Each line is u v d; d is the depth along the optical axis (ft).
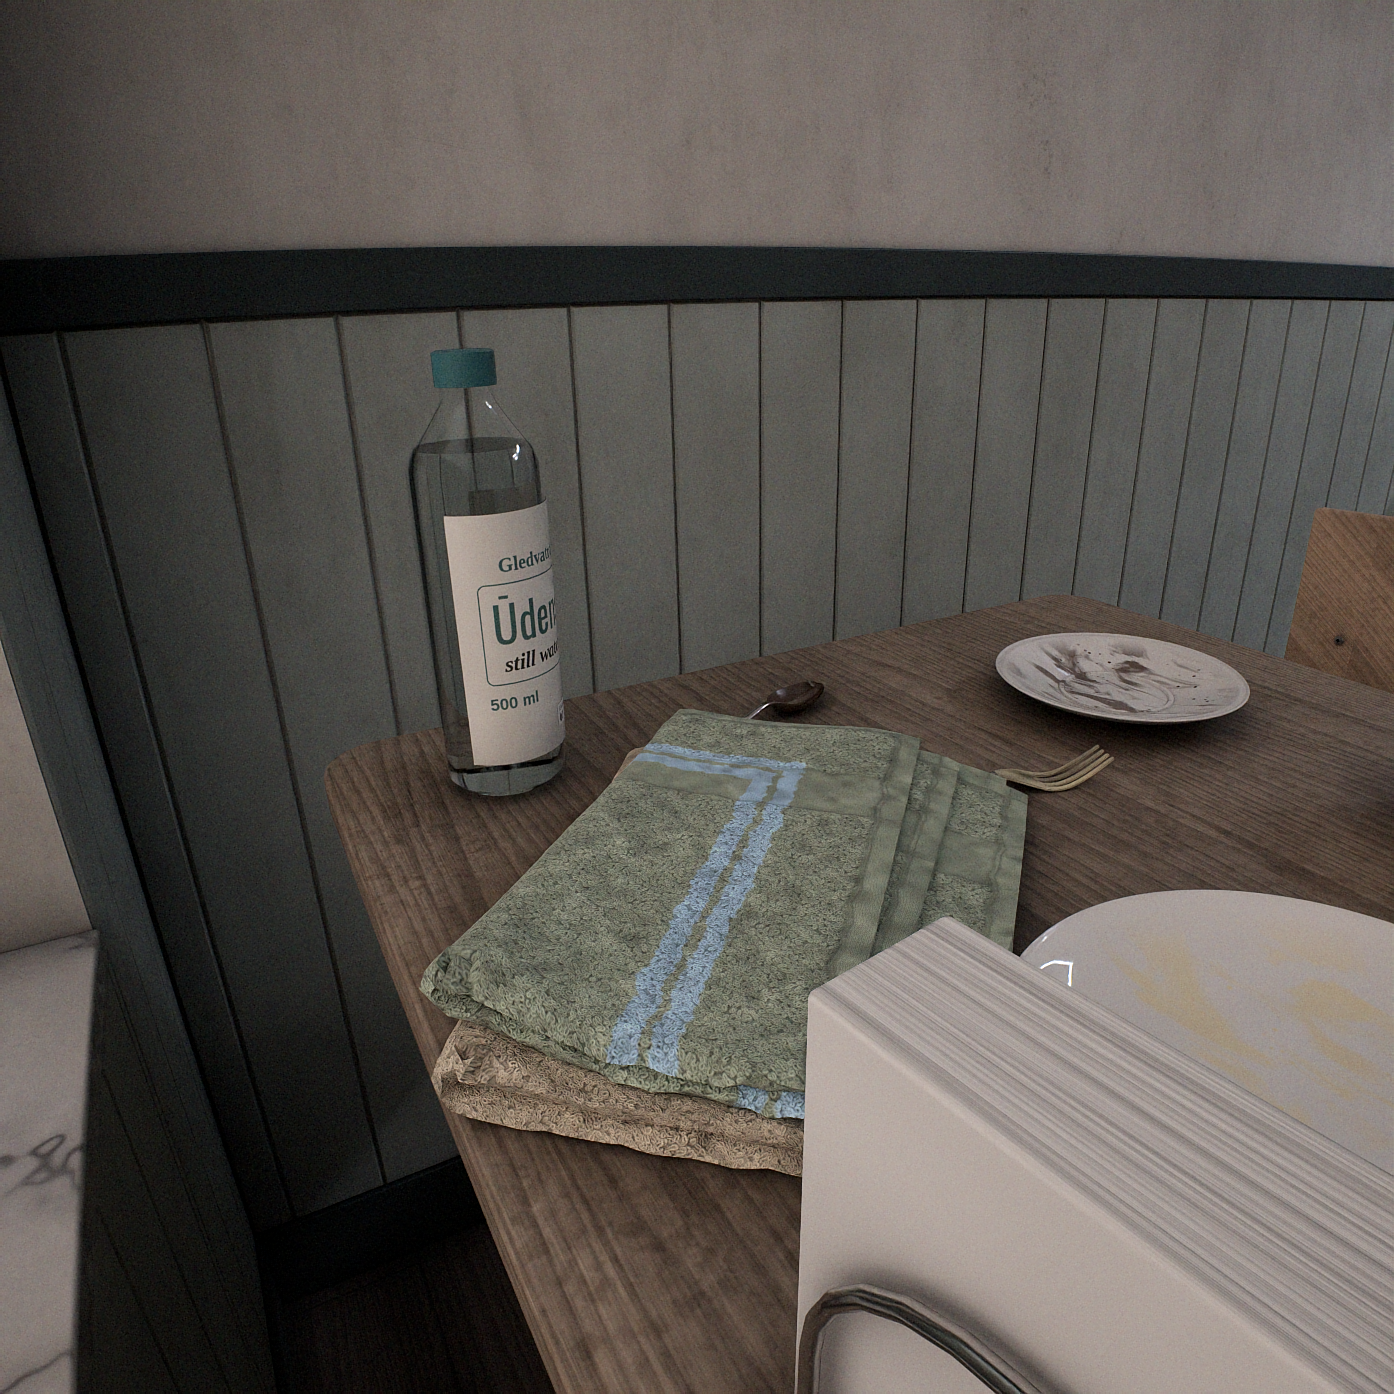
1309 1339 0.334
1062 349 3.523
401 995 1.229
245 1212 3.031
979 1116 0.442
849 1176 0.537
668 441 2.881
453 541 1.424
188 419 2.253
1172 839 1.443
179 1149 2.118
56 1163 1.308
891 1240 0.519
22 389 2.069
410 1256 3.418
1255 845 1.419
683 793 1.404
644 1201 0.879
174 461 2.268
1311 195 3.949
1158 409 3.887
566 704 1.995
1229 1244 0.373
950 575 3.622
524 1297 0.819
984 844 1.351
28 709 1.668
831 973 1.023
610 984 1.010
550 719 1.596
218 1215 2.434
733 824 1.319
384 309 2.372
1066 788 1.594
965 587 3.689
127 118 2.006
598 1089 0.930
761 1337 0.755
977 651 2.232
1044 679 1.976
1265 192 3.803
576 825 1.297
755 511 3.111
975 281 3.214
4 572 1.688
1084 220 3.389
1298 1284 0.355
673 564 3.029
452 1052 0.961
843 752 1.507
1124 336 3.658
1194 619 4.488
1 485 1.816
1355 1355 0.327
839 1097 0.526
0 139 1.910
